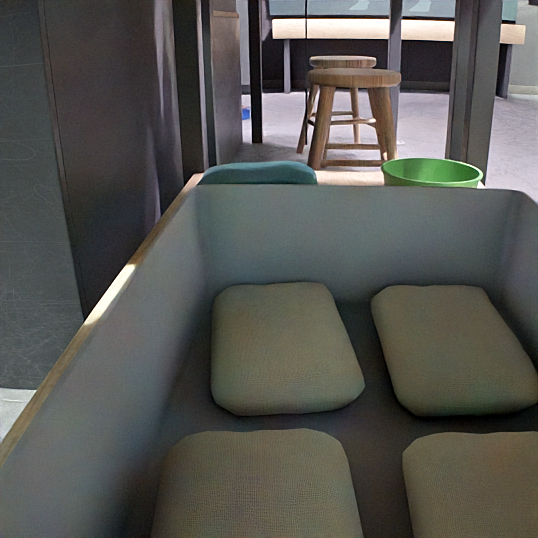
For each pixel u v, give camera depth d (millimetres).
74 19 710
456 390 429
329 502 318
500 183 1893
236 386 438
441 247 614
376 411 466
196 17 1055
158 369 449
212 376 461
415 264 624
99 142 829
